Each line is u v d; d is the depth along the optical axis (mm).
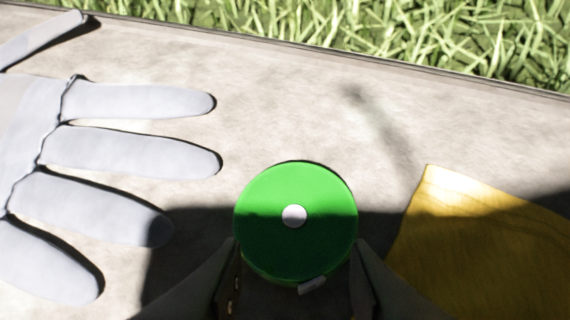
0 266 160
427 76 210
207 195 177
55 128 194
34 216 171
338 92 205
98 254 168
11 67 229
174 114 191
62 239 172
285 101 199
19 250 162
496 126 188
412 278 149
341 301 151
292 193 162
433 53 665
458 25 692
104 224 164
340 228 154
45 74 223
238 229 157
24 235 166
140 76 215
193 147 181
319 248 150
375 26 700
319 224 155
